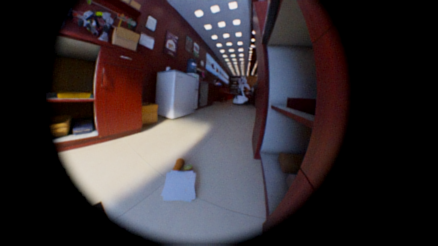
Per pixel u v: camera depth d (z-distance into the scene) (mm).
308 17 84
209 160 573
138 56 780
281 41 406
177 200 254
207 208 230
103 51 484
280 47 451
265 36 431
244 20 2162
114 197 182
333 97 59
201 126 1290
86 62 660
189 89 1833
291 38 346
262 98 595
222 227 144
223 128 1231
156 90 1644
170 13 1823
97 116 476
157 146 689
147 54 1502
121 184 260
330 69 63
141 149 600
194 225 156
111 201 158
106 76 537
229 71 8749
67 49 332
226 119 1699
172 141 811
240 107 3393
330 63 62
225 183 366
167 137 878
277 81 472
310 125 132
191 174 383
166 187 310
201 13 2119
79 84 613
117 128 621
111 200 162
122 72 658
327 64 68
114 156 430
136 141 695
